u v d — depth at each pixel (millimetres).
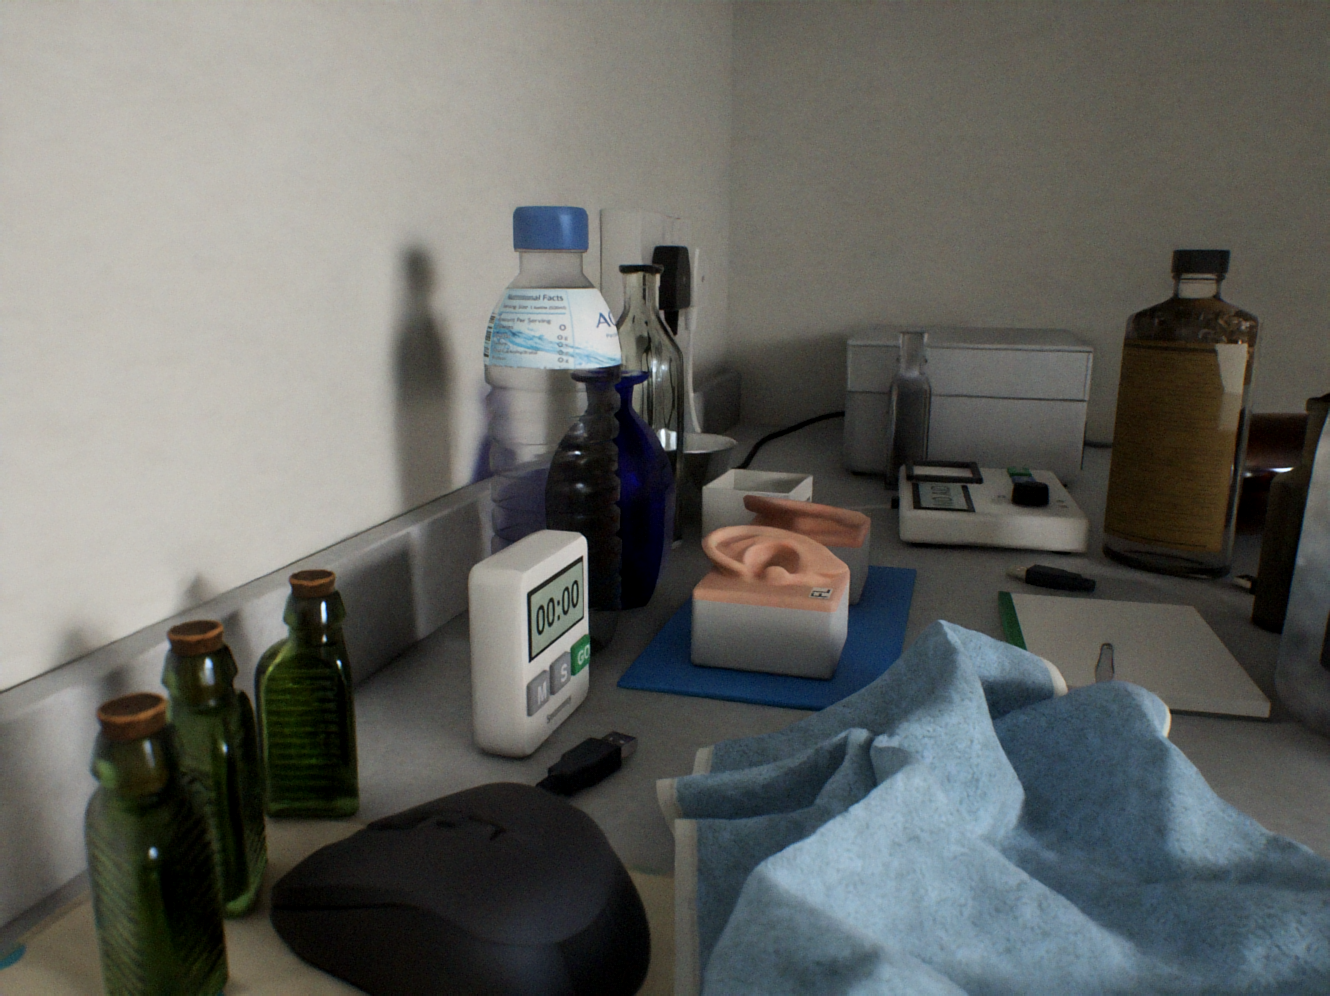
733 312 1211
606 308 471
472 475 607
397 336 517
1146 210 1072
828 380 1198
